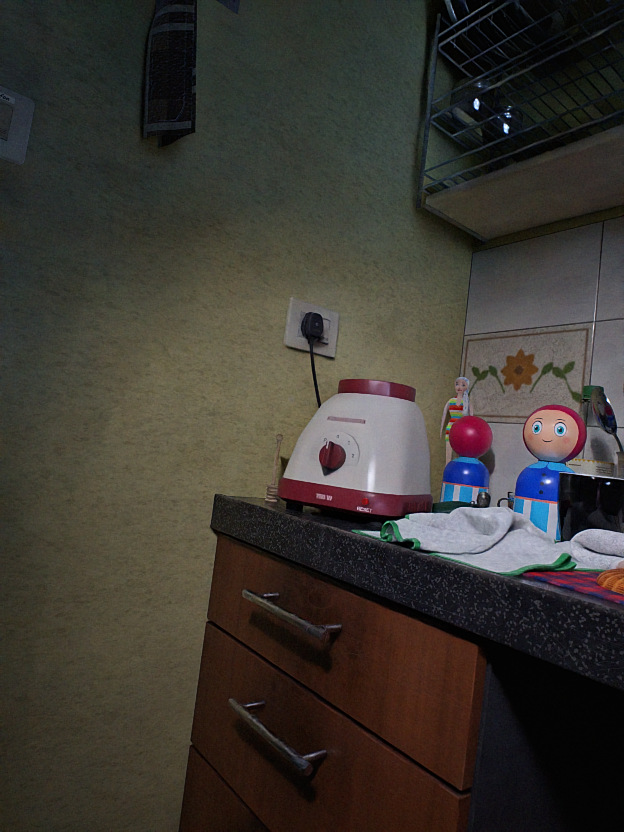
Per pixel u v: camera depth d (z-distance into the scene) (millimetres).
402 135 1120
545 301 1106
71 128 727
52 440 723
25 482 704
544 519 727
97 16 743
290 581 708
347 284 1037
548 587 456
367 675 581
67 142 724
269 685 711
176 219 823
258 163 909
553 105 1156
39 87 701
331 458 747
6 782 695
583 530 651
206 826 780
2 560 689
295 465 788
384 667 564
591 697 616
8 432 690
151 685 815
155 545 815
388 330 1108
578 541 599
